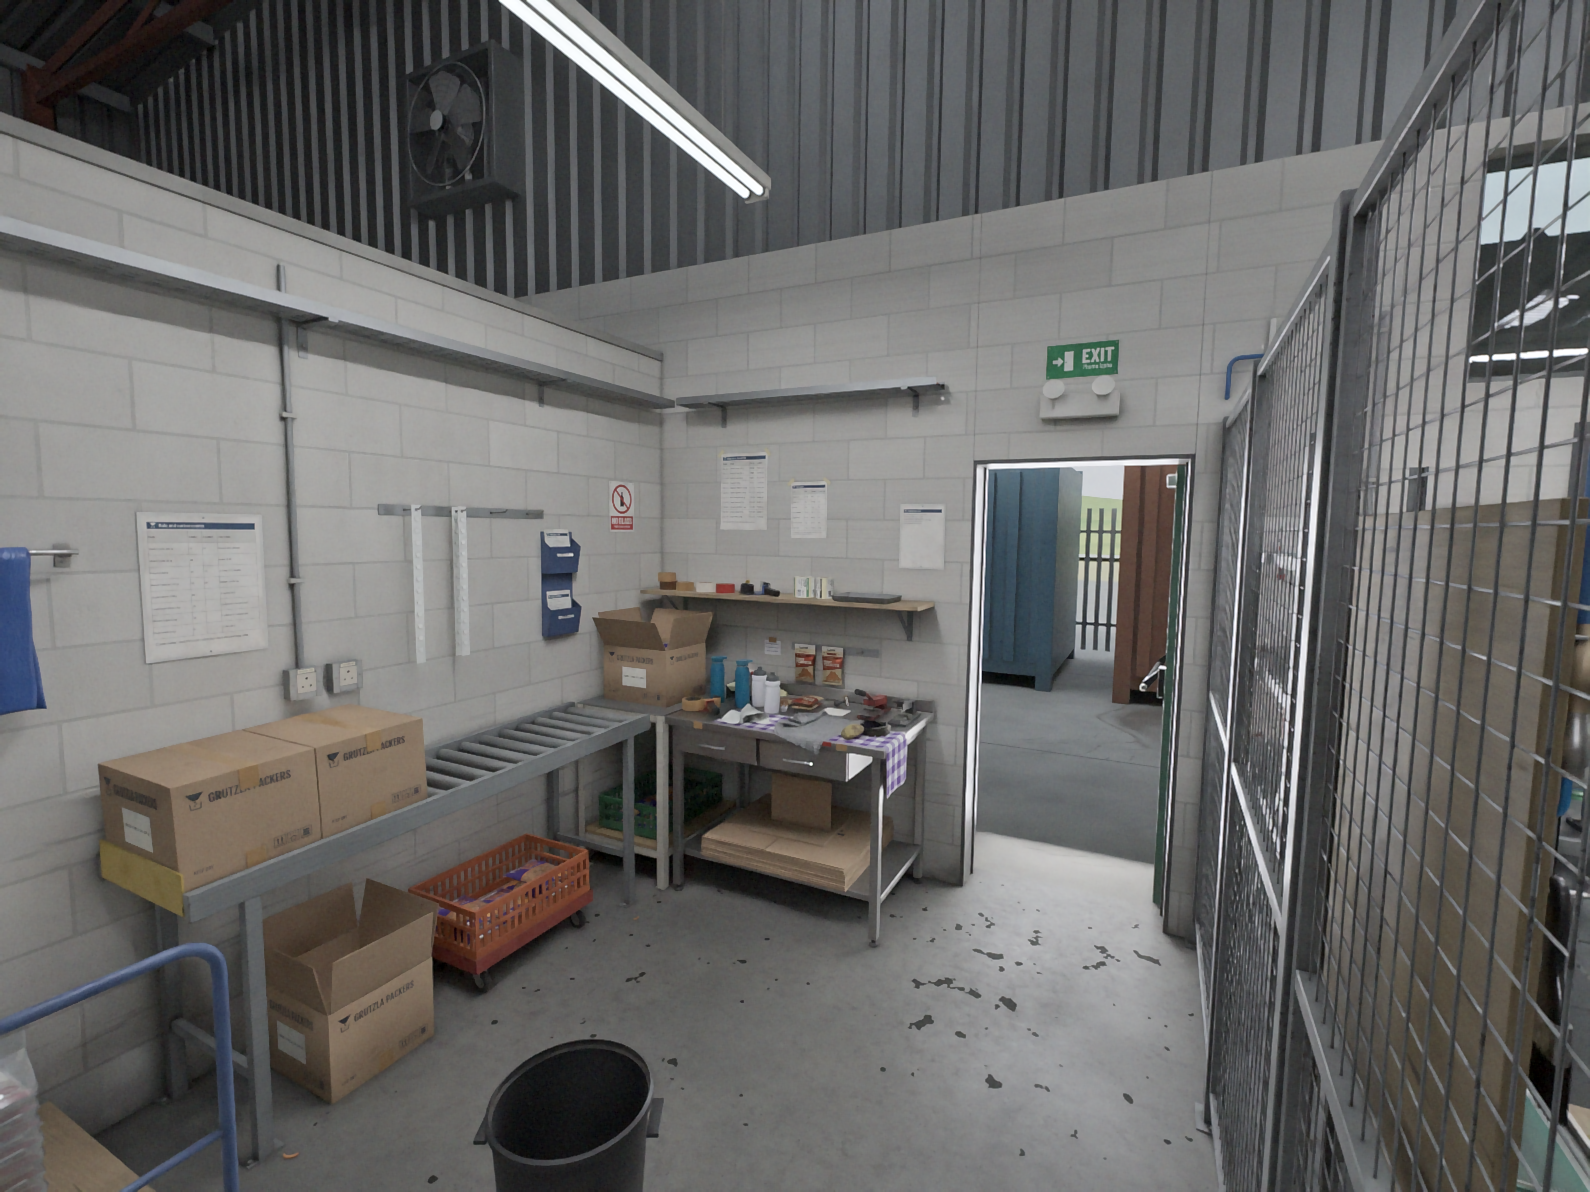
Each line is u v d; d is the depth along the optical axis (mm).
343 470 2559
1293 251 2769
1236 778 1879
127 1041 2091
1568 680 606
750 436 3894
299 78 5608
